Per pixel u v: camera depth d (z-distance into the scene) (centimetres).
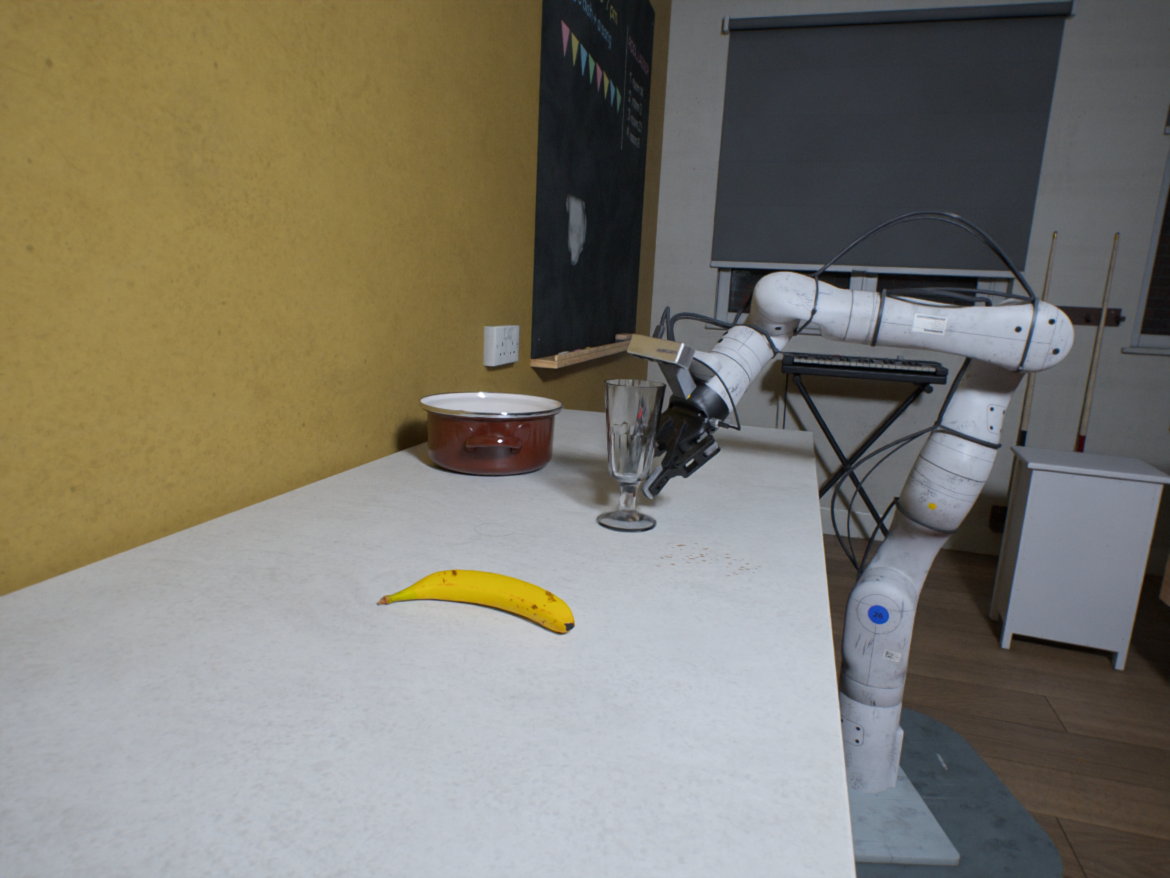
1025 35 282.3
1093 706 198.2
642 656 58.8
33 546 68.3
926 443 102.7
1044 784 164.1
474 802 41.1
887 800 108.8
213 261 85.7
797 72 306.2
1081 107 282.4
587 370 246.3
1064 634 223.0
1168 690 208.9
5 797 39.7
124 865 35.5
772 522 96.6
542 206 185.8
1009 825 106.2
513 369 181.0
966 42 288.0
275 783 41.8
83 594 65.0
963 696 200.1
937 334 93.8
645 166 294.3
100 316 72.5
